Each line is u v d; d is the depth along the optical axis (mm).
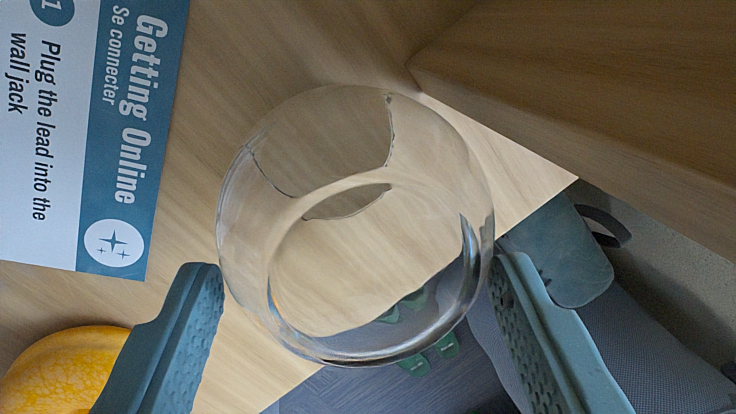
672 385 692
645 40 89
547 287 761
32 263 200
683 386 684
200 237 213
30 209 190
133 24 169
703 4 85
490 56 137
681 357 741
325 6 182
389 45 193
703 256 656
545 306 114
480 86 125
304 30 184
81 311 217
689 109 68
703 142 61
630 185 77
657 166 65
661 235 741
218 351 243
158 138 189
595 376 96
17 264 201
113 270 210
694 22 83
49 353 192
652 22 92
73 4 162
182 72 181
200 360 117
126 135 186
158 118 185
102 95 177
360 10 185
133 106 181
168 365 99
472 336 1330
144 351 102
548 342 104
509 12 157
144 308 223
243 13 177
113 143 186
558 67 104
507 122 118
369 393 1344
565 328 107
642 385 718
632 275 1038
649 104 74
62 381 187
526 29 135
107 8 165
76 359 191
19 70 168
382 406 1380
